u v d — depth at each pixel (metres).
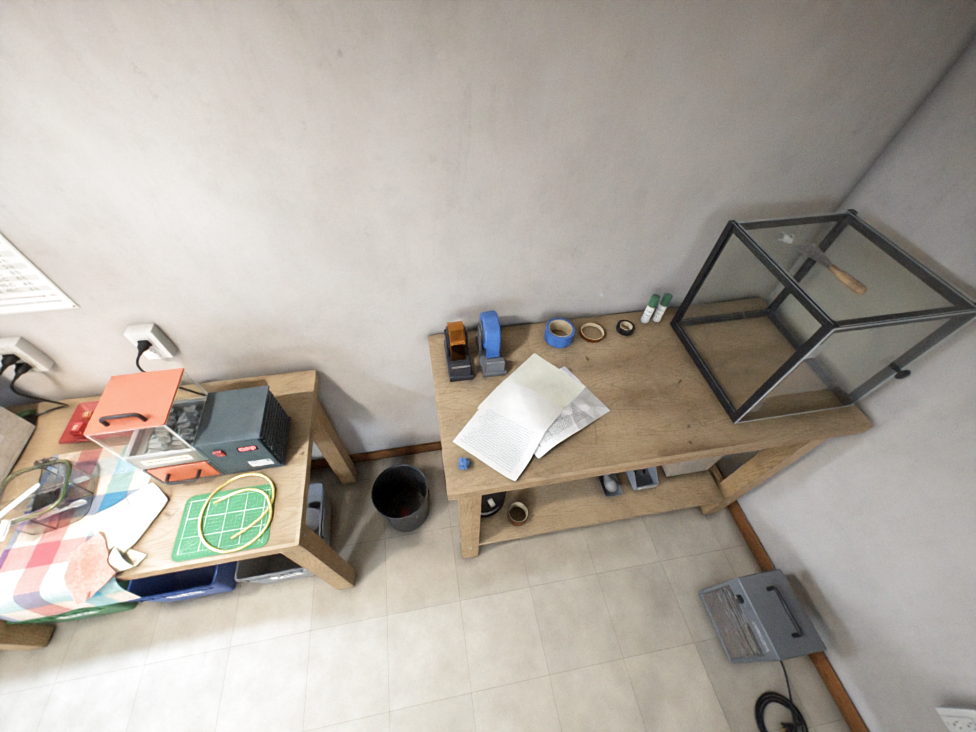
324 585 1.721
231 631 1.616
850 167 1.175
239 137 0.846
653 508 1.732
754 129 1.031
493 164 0.983
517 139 0.946
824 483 1.455
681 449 1.157
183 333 1.226
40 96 0.743
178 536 1.077
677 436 1.182
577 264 1.282
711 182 1.131
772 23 0.854
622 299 1.450
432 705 1.489
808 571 1.569
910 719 1.278
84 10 0.669
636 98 0.921
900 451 1.204
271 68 0.766
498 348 1.275
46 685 1.507
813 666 1.587
